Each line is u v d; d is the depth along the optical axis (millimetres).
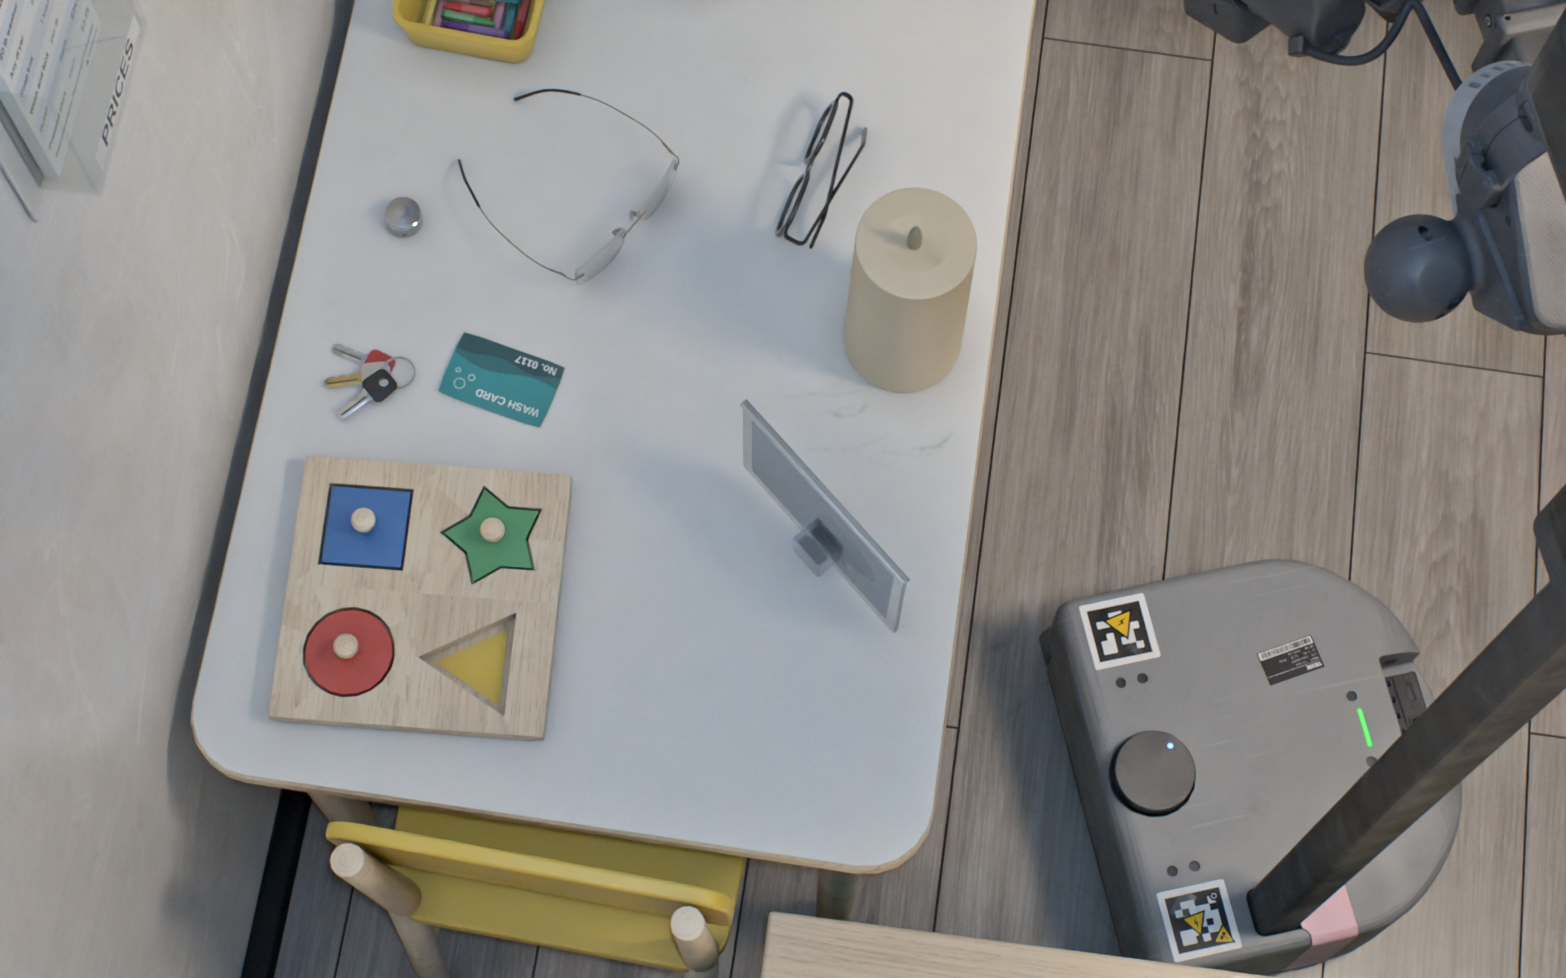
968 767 2342
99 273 1530
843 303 1935
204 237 1747
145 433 1671
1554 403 2474
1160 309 2505
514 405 1902
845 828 1794
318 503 1858
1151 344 2492
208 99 1710
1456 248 1118
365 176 1969
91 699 1633
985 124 1990
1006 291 2510
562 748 1812
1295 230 2536
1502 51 1341
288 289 1938
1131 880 2153
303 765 1806
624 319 1929
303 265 1942
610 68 2004
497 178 1970
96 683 1639
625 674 1832
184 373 1744
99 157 1377
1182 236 2533
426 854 1761
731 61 2007
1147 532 2424
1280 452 2453
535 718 1803
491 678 1824
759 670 1833
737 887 2010
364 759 1808
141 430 1661
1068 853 2315
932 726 1820
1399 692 2257
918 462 1890
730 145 1981
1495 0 1344
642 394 1908
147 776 1791
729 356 1919
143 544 1702
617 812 1796
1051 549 2417
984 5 2027
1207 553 2417
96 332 1540
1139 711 2196
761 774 1807
